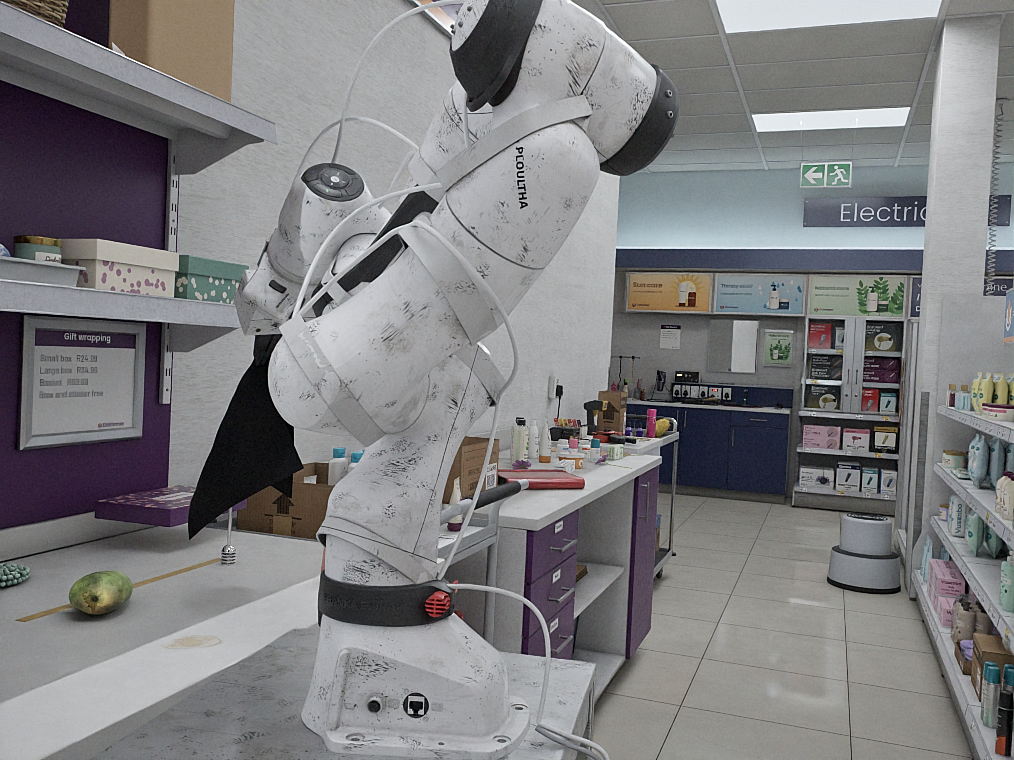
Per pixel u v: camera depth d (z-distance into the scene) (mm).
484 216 745
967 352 5063
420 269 784
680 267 8897
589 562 3665
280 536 1986
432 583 870
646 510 3626
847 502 8296
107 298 1436
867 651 4212
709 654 4056
